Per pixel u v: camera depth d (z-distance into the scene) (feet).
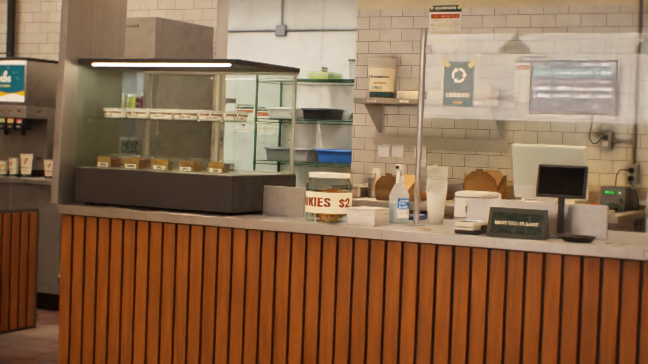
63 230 17.168
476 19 23.774
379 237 14.734
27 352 21.180
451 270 14.386
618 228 22.526
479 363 14.235
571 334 13.704
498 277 14.103
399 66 24.577
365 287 14.924
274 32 37.876
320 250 15.221
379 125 24.705
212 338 16.006
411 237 14.533
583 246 13.540
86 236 16.974
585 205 14.463
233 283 15.834
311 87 37.288
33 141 27.613
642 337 13.325
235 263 15.814
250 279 15.709
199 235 16.073
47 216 25.953
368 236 14.804
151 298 16.463
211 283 15.997
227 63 15.996
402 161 24.584
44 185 25.982
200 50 26.263
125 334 16.683
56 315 25.477
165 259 16.341
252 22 38.249
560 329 13.823
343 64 36.750
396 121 24.631
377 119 24.599
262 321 15.635
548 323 13.829
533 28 23.229
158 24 24.778
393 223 15.804
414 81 24.426
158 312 16.413
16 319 20.968
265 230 15.657
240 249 15.773
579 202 21.930
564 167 14.328
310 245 15.279
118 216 16.605
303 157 35.872
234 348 15.846
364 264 14.924
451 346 14.403
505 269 14.081
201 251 16.063
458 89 15.222
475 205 15.124
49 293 25.970
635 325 13.359
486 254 14.168
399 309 14.741
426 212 23.426
